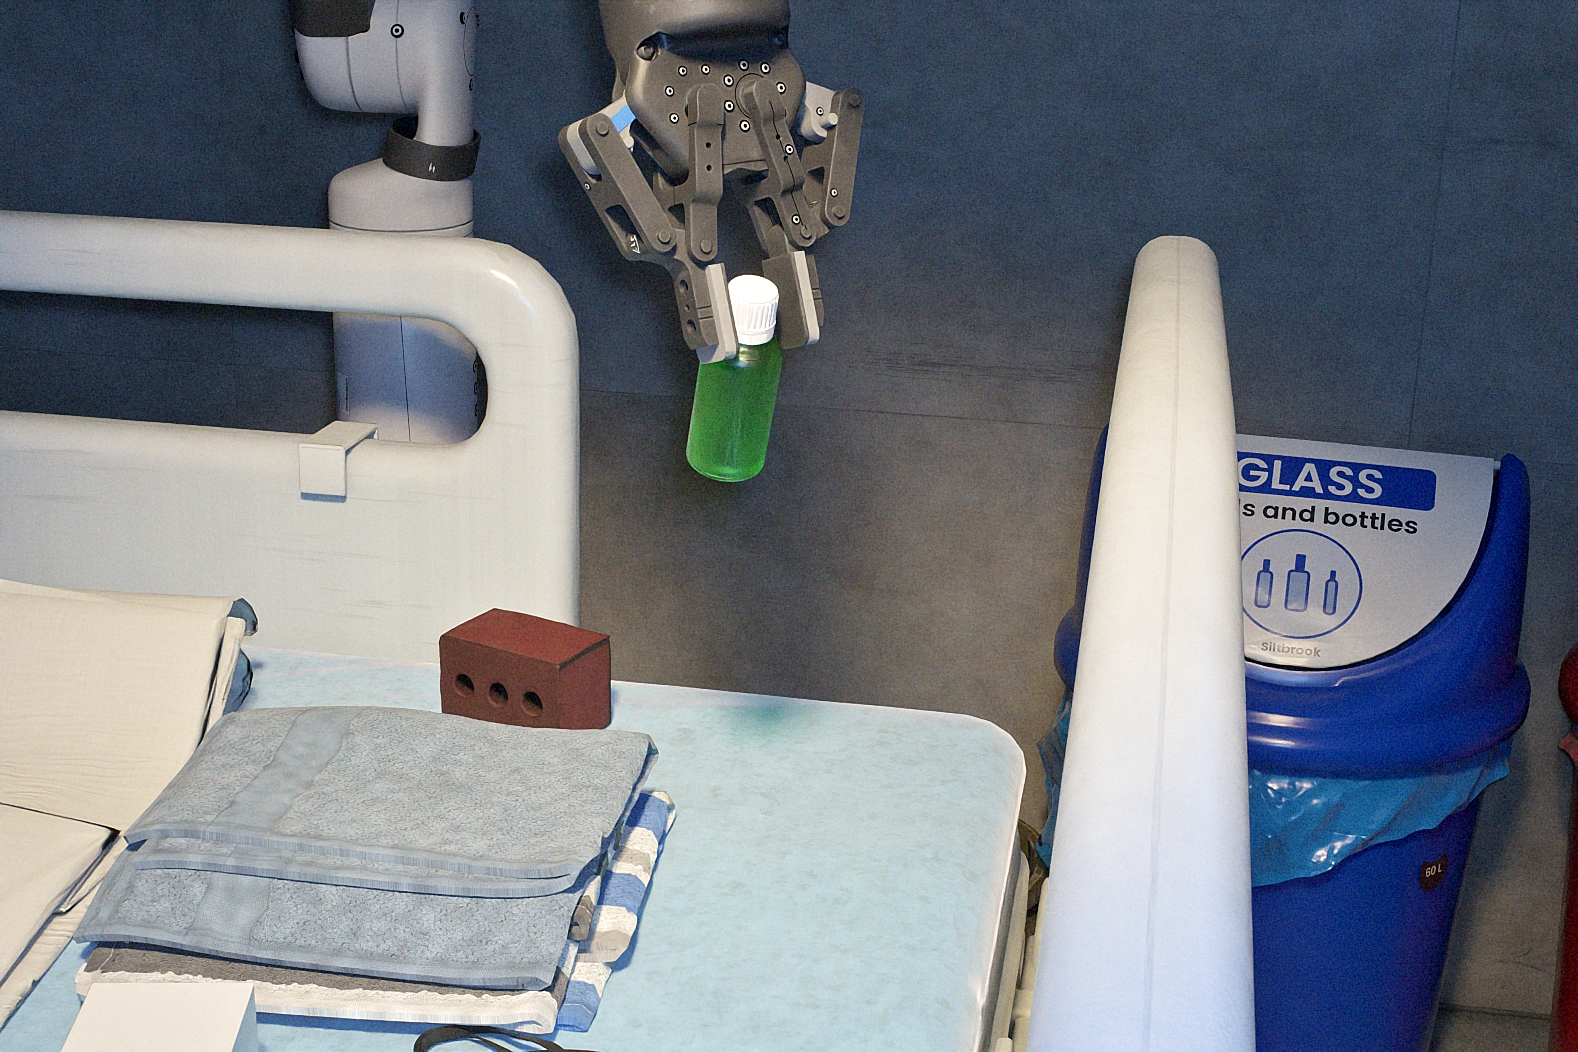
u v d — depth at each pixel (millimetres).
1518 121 1984
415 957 871
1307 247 2054
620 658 2315
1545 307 2032
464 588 1278
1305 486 1858
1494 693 1822
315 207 2218
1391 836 1801
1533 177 1997
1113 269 2094
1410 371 2073
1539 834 2194
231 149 2215
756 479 2225
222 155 2219
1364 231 2040
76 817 1021
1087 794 463
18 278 1269
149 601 1117
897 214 2114
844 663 2271
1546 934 2227
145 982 868
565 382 1236
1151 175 2059
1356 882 1826
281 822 929
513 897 893
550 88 2136
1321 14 1986
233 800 947
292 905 892
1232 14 2001
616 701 1186
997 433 2165
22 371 2336
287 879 903
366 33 1316
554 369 1229
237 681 1168
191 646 1100
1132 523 599
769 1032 872
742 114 868
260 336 2274
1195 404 695
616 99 855
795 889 985
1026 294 2116
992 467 2177
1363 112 2007
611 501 2261
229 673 1100
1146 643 525
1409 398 2081
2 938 905
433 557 1276
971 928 971
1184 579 561
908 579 2230
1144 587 556
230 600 1124
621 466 2247
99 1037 770
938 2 2045
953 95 2069
